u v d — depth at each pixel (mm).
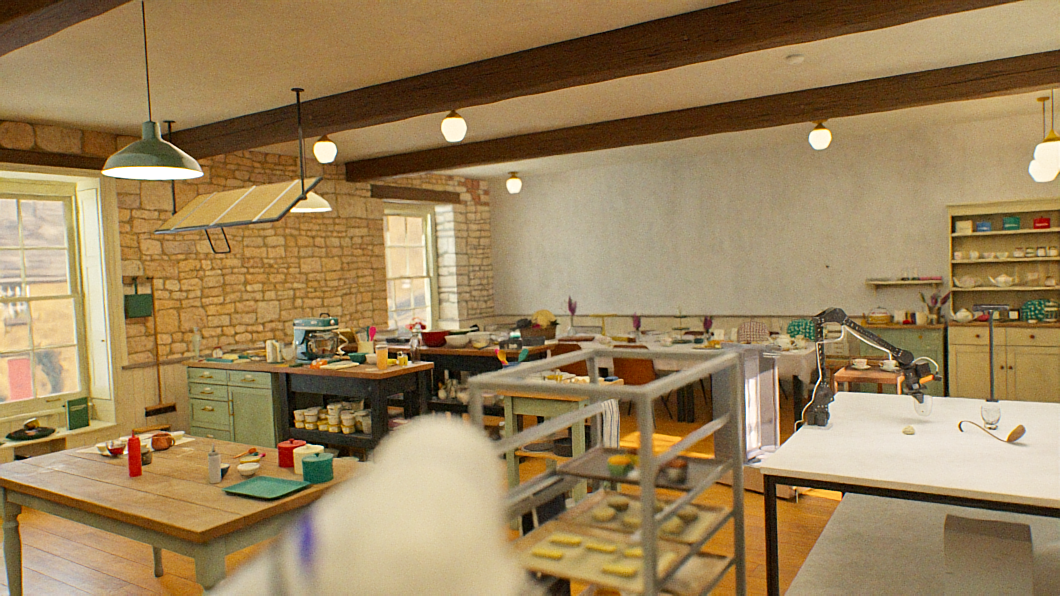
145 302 6404
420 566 471
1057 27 4376
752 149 8803
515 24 3905
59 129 5953
